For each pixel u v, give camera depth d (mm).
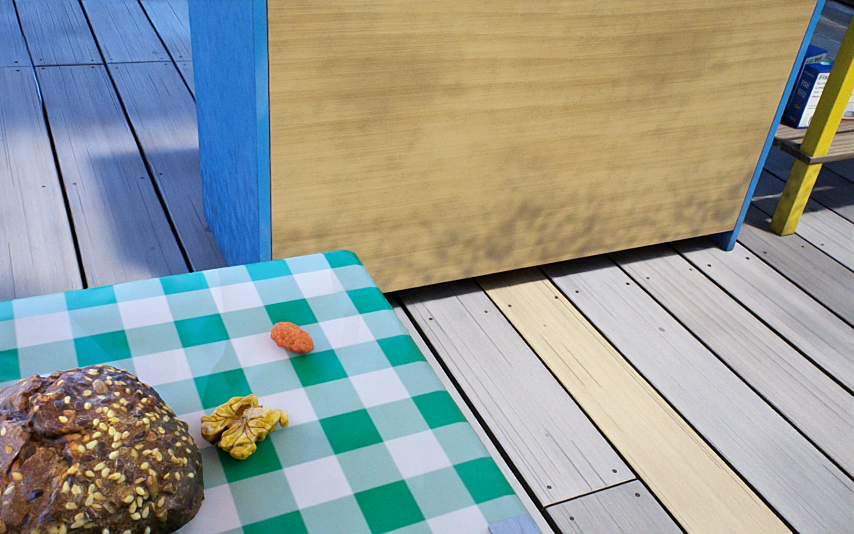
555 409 1553
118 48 2765
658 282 1949
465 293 1832
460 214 1666
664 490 1420
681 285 1948
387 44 1400
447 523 376
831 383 1708
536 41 1522
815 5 1766
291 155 1436
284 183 1459
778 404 1636
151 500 342
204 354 452
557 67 1572
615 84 1654
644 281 1946
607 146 1734
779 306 1919
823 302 1951
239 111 1468
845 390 1711
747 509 1407
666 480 1439
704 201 1956
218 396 427
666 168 1843
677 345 1759
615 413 1564
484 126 1574
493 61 1505
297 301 500
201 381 435
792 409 1629
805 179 2097
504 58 1512
